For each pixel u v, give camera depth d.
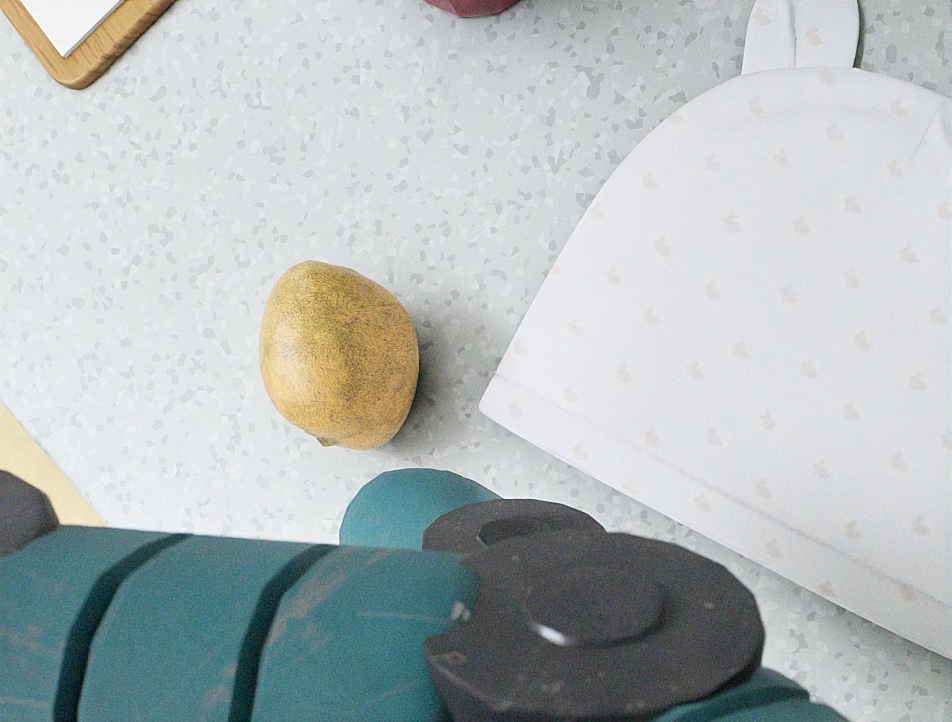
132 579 0.057
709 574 0.067
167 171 0.277
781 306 0.244
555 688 0.054
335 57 0.269
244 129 0.274
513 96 0.263
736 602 0.064
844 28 0.248
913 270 0.240
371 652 0.056
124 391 0.282
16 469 1.277
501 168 0.265
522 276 0.265
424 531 0.138
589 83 0.261
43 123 0.281
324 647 0.055
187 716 0.054
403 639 0.056
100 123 0.279
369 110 0.269
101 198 0.280
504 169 0.264
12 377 0.286
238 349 0.277
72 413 0.284
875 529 0.245
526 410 0.258
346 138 0.270
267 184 0.273
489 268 0.266
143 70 0.277
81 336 0.283
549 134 0.262
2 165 0.284
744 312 0.246
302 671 0.055
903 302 0.241
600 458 0.253
